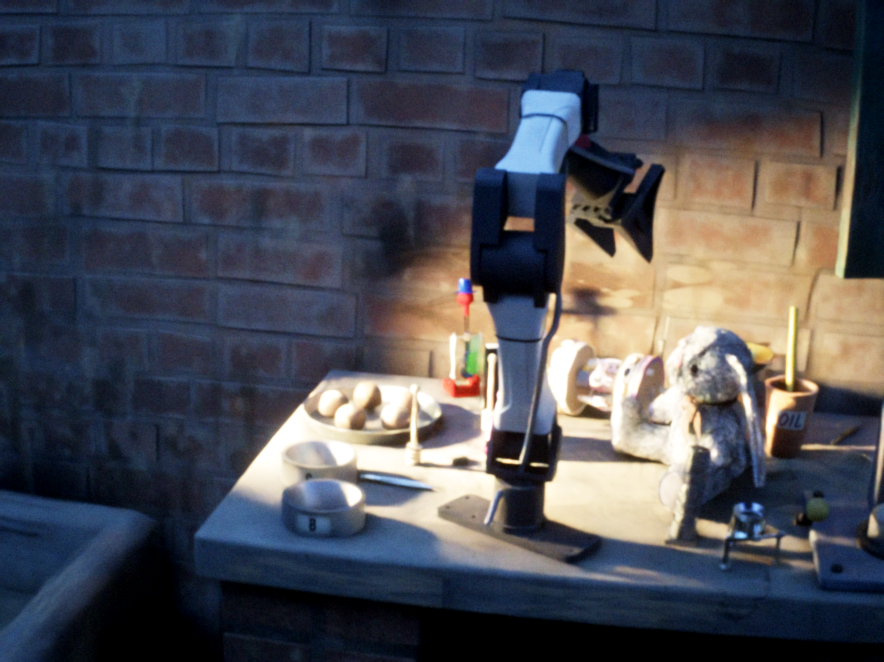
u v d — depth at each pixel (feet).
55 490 7.489
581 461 5.709
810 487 5.471
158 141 6.776
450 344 6.803
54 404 7.331
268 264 6.851
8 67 6.810
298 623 4.980
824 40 6.004
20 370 7.313
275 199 6.746
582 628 7.125
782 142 6.189
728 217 6.345
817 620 4.483
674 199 6.376
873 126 5.507
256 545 4.801
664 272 6.492
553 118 4.540
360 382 6.668
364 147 6.579
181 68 6.640
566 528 4.937
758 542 4.920
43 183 6.958
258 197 6.759
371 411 6.221
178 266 6.950
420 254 6.679
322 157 6.634
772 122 6.170
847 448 5.940
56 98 6.803
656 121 6.282
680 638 7.037
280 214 6.764
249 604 5.001
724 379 5.203
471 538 4.909
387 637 4.930
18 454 7.489
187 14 6.548
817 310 6.391
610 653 7.149
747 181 6.277
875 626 4.449
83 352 7.206
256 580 4.841
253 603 4.996
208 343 7.042
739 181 6.285
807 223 6.281
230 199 6.790
